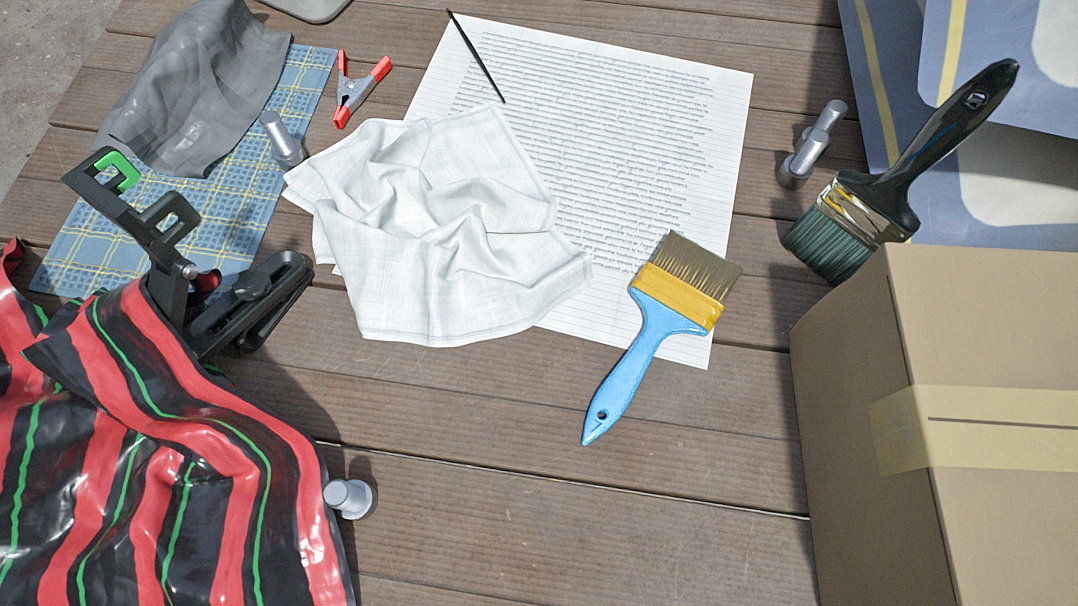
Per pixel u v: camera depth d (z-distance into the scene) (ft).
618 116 2.060
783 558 1.482
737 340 1.726
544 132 2.029
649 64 2.162
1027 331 1.171
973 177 1.723
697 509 1.530
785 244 1.840
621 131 2.033
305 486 1.433
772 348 1.733
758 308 1.762
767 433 1.610
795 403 1.645
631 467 1.572
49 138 2.010
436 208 1.809
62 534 1.487
